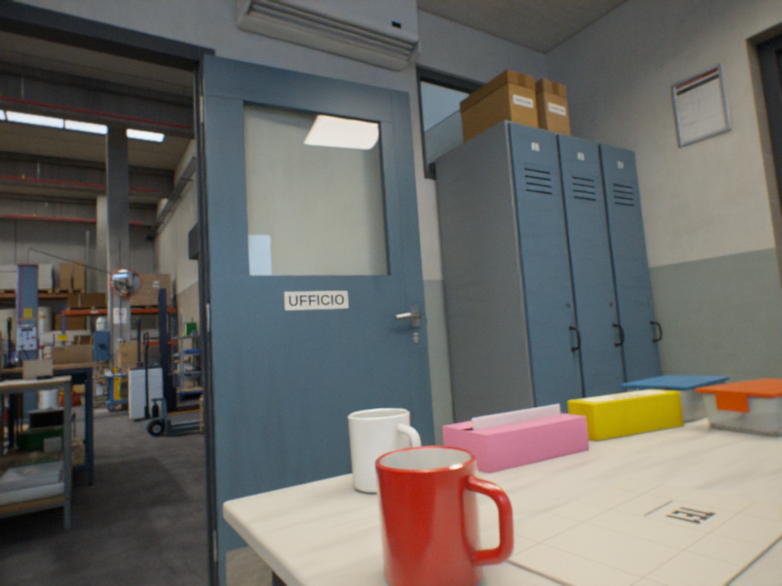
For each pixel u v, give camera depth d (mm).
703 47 2301
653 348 2413
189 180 12218
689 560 381
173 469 4064
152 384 7377
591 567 380
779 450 682
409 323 2154
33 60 8775
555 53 3009
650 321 2425
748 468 611
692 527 441
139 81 9670
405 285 2167
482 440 675
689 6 2353
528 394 1974
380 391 2055
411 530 355
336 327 2002
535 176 2111
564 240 2161
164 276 14156
